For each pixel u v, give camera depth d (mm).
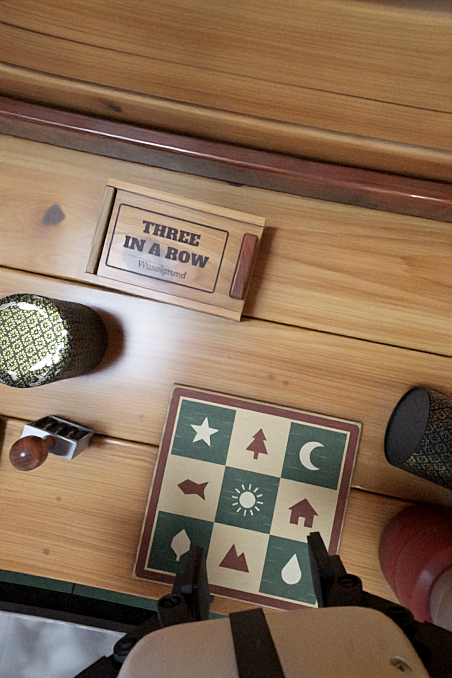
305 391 441
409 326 440
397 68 261
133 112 382
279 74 287
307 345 441
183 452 434
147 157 423
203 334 444
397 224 441
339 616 159
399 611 175
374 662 136
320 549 216
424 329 439
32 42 314
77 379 446
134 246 405
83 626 460
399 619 173
